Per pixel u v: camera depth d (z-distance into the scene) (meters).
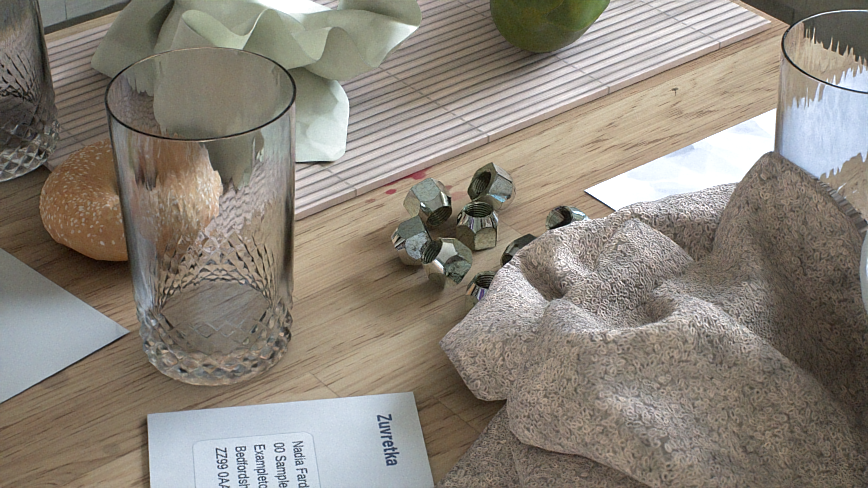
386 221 0.914
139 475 0.759
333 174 0.940
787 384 0.722
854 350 0.801
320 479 0.756
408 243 0.870
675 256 0.813
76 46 1.048
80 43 1.051
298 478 0.756
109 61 0.999
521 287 0.825
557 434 0.708
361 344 0.832
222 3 0.985
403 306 0.856
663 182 0.944
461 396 0.803
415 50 1.047
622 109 1.004
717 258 0.810
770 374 0.722
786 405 0.719
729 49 1.061
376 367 0.819
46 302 0.855
